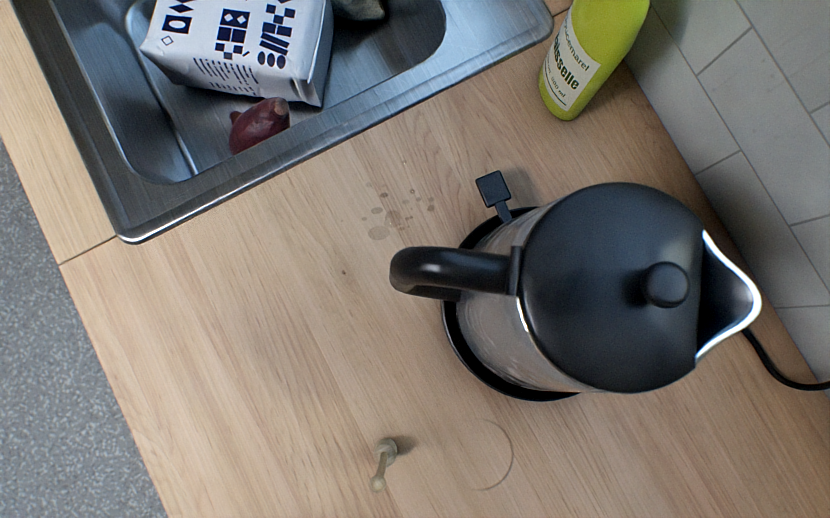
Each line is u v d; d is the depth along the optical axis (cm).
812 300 44.4
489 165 51.5
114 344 49.4
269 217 50.9
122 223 50.5
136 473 135.2
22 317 140.4
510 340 32.3
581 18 39.4
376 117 51.7
